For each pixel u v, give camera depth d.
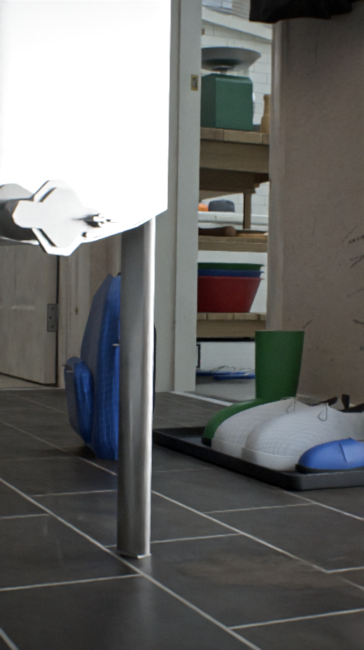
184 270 3.284
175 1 3.250
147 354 1.216
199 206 6.890
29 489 1.635
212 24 7.316
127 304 1.224
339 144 2.126
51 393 3.172
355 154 2.074
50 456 1.965
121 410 1.233
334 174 2.143
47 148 1.025
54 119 1.031
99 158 1.083
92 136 1.074
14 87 0.990
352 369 2.082
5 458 1.932
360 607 1.044
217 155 3.517
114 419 1.916
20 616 0.996
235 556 1.240
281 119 2.318
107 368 1.923
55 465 1.865
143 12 1.128
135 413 1.219
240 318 3.560
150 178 1.146
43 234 0.976
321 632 0.964
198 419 2.584
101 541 1.303
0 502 1.531
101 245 3.354
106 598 1.060
